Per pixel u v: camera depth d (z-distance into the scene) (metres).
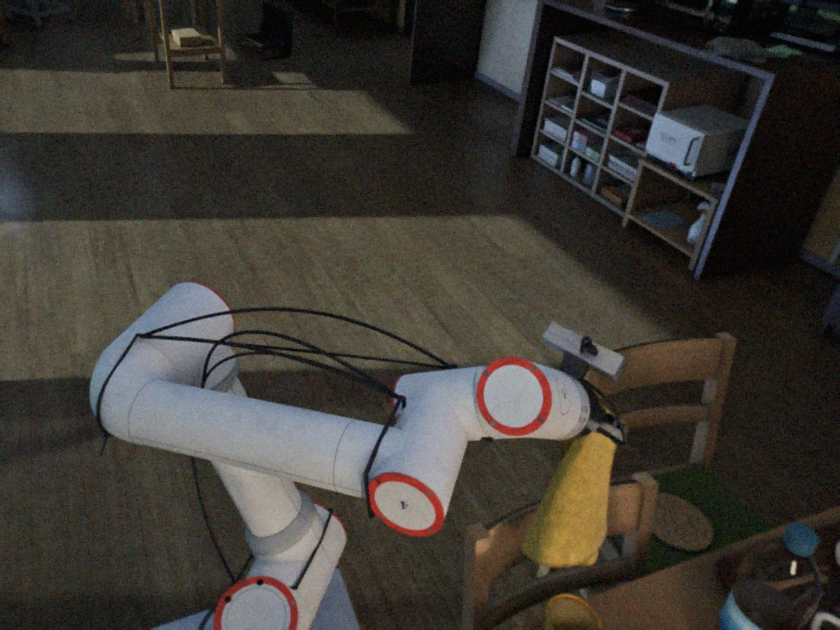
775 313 3.212
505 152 4.666
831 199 3.439
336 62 6.276
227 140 4.728
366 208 3.956
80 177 4.193
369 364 2.828
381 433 0.735
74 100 5.269
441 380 0.793
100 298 3.169
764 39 3.348
